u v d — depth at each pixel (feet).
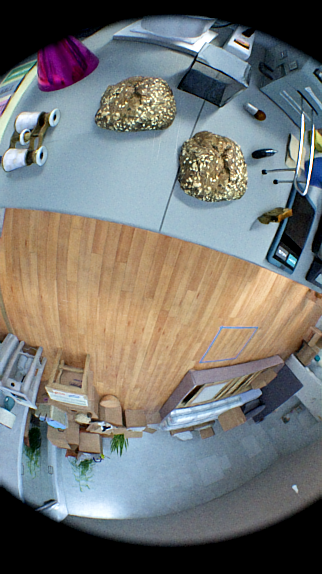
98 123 0.389
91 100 0.330
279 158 0.643
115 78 0.280
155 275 3.562
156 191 0.632
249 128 0.534
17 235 2.292
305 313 6.807
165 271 3.577
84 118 0.377
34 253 2.598
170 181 0.624
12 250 2.372
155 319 4.127
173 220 0.710
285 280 4.874
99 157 0.499
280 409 8.775
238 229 0.808
